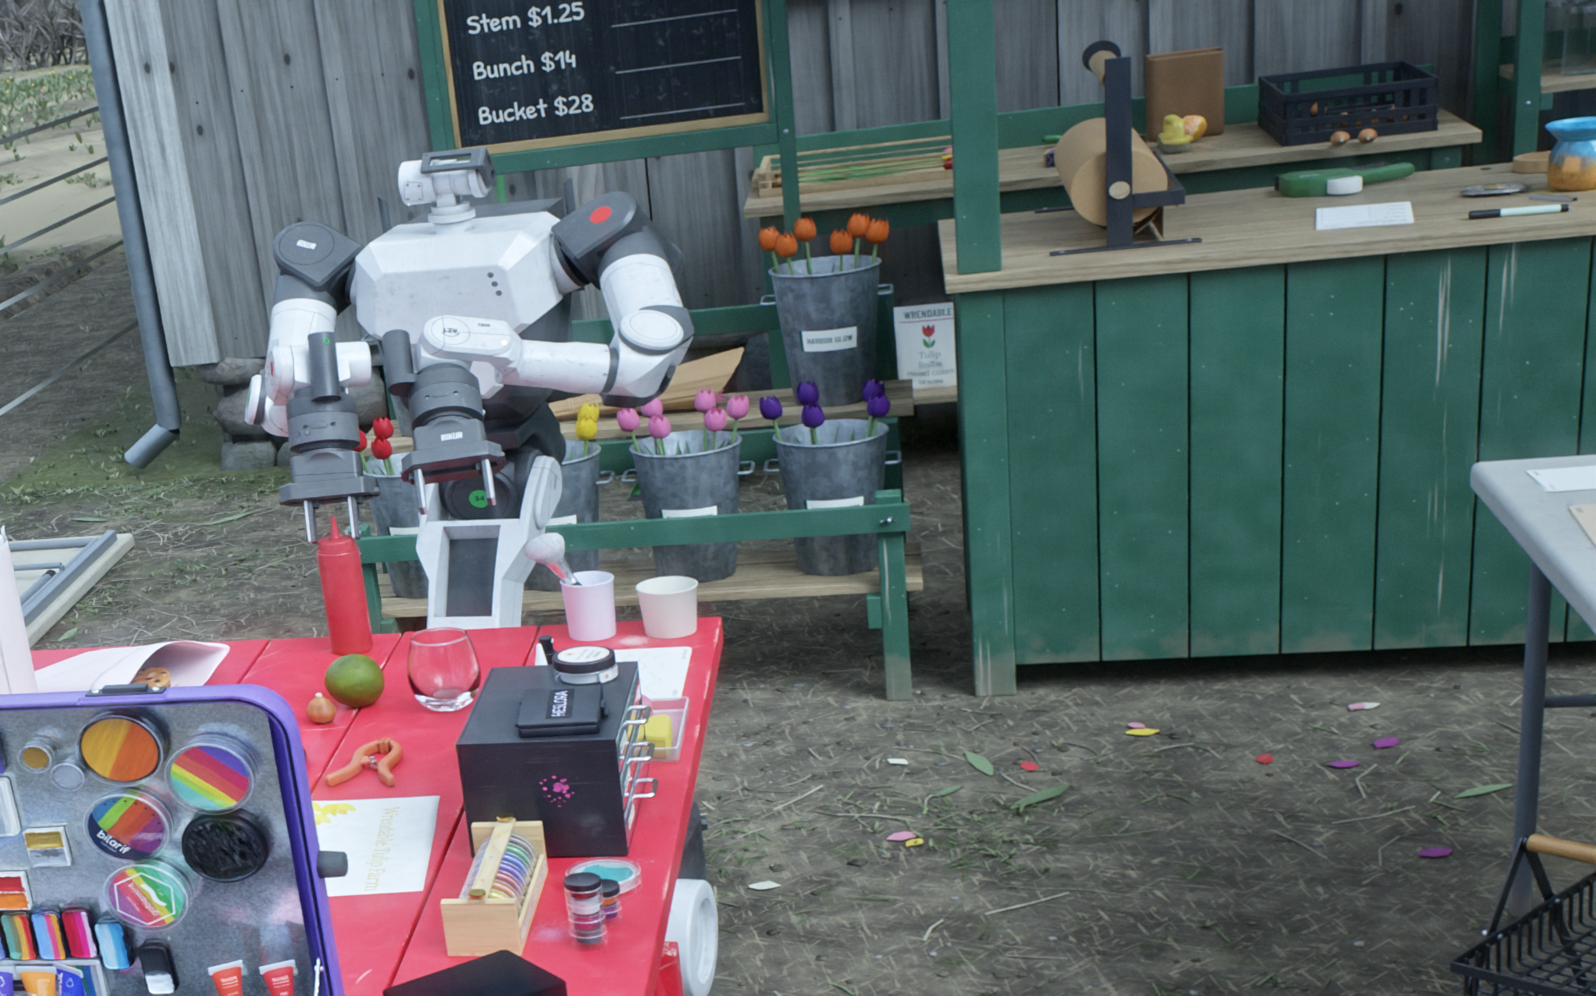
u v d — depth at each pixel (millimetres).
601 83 4663
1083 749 4093
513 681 2457
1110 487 4165
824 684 4587
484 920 2133
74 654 3231
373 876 2358
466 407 2913
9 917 1920
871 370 4590
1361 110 5207
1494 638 4094
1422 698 4083
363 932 2237
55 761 1857
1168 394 4068
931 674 4551
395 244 3265
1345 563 4109
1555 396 3896
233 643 3170
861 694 4506
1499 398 3922
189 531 6442
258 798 1819
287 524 6364
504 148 4767
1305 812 3721
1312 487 4069
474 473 2921
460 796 2527
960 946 3466
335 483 2982
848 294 4483
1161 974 3296
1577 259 3798
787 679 4645
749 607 5105
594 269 3181
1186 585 4203
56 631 5724
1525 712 3120
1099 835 3754
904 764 4149
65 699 1778
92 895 1903
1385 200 4144
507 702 2399
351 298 3368
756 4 4512
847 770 4161
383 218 3419
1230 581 4178
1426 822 3624
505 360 2954
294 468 2999
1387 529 4064
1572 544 2754
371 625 4684
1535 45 5083
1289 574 4144
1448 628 4108
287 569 5941
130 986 1932
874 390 4400
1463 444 3969
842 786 4097
